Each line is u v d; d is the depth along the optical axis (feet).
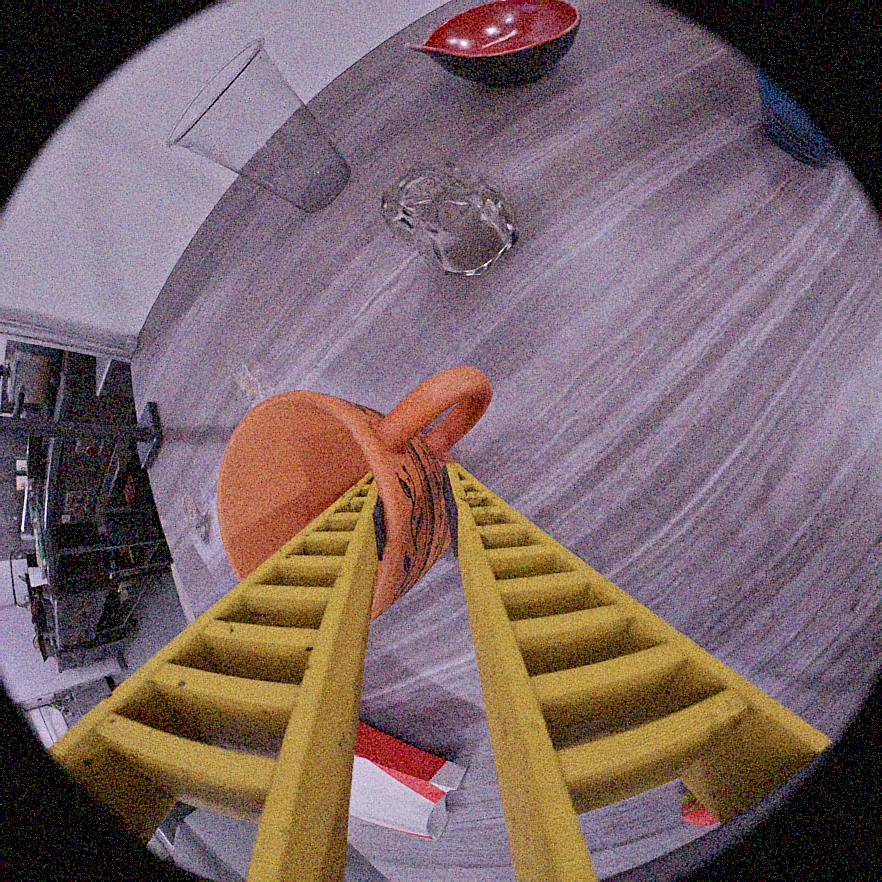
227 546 0.348
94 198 0.639
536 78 0.516
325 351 0.696
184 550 0.932
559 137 0.506
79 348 0.982
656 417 0.449
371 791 0.458
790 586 0.339
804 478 0.343
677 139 0.410
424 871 0.547
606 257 0.480
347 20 0.607
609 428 0.477
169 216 0.919
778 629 0.338
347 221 0.701
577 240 0.499
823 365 0.327
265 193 0.866
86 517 3.399
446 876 0.519
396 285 0.634
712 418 0.413
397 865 0.583
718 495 0.405
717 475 0.407
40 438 2.652
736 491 0.393
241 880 0.908
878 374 0.272
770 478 0.370
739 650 0.364
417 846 0.561
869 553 0.271
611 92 0.454
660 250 0.442
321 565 0.167
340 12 0.567
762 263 0.367
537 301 0.526
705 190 0.399
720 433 0.407
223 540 0.348
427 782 0.440
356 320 0.667
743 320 0.389
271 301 0.786
